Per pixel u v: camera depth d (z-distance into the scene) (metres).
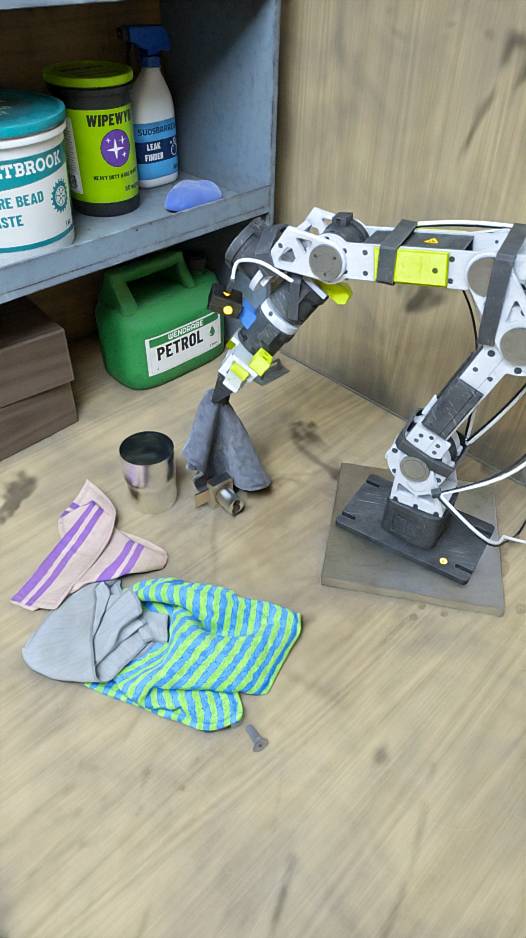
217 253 1.295
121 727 0.746
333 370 1.335
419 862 0.650
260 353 0.814
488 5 0.814
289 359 1.346
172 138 1.155
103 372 1.291
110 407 1.204
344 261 0.727
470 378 0.743
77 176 1.028
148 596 0.817
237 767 0.715
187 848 0.653
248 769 0.714
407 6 0.887
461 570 0.900
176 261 1.204
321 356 1.342
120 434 1.146
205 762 0.718
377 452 1.128
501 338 0.689
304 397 1.246
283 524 0.993
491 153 0.897
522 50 0.810
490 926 0.611
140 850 0.651
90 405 1.207
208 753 0.726
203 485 1.035
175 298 1.198
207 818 0.675
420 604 0.887
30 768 0.708
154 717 0.756
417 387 1.193
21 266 0.856
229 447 0.974
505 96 0.850
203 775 0.708
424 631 0.855
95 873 0.635
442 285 0.689
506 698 0.786
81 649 0.782
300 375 1.302
